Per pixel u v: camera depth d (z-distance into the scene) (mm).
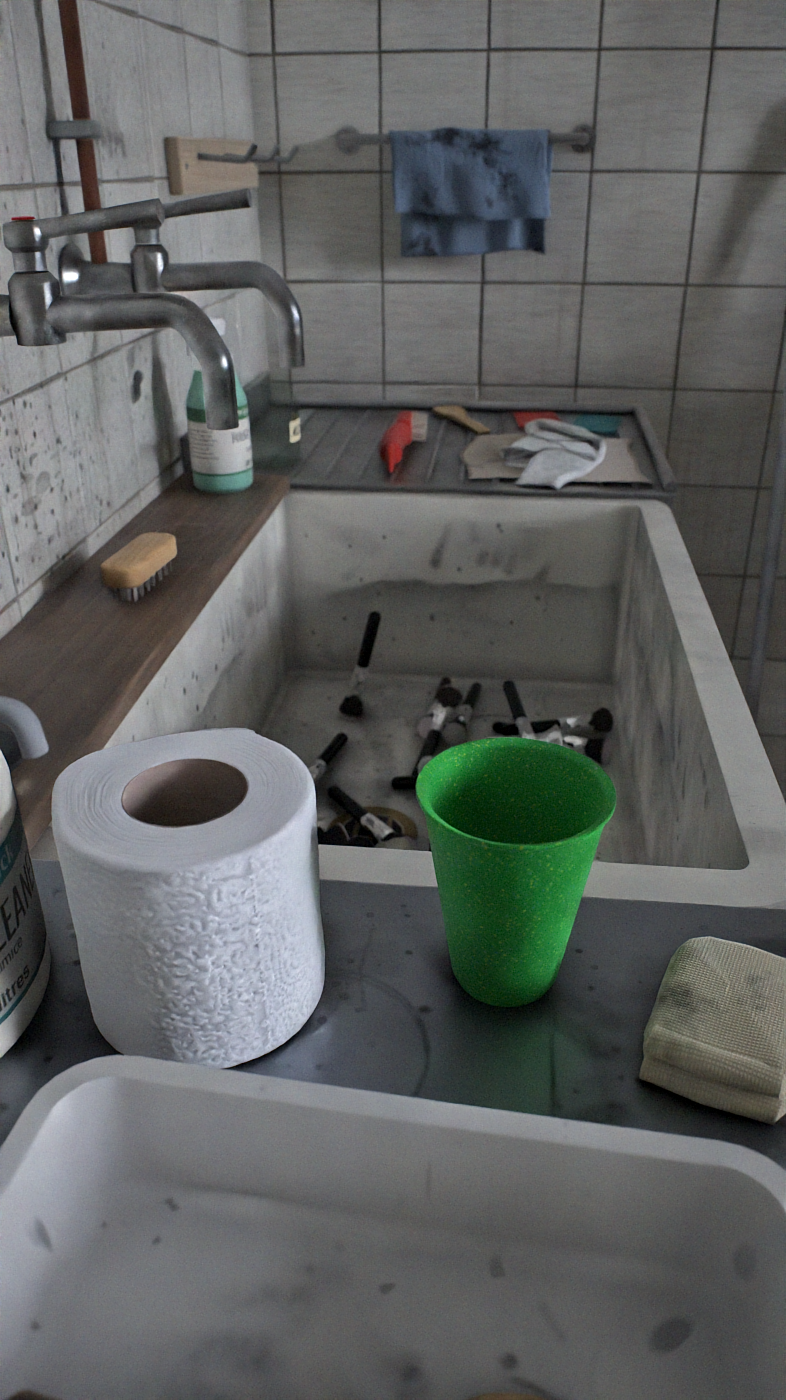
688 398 1585
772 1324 302
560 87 1402
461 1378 316
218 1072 361
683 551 1035
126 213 648
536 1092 420
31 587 869
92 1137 363
